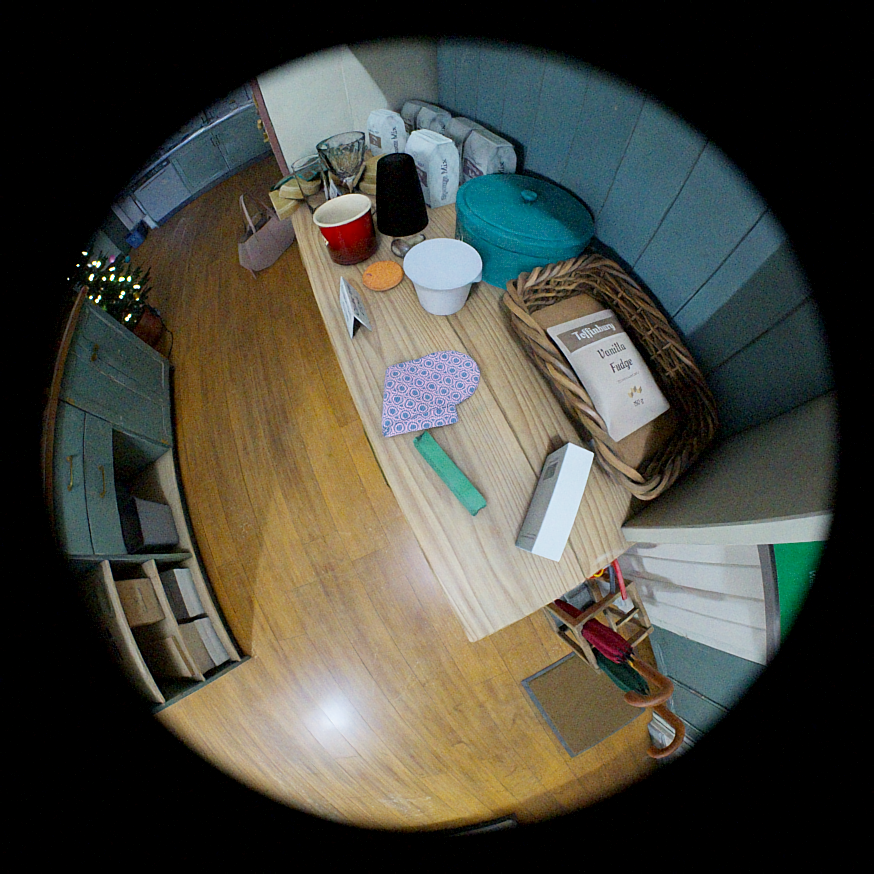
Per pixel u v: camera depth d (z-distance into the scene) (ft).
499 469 1.149
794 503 0.308
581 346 1.146
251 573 3.716
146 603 2.103
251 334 4.736
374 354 1.273
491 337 1.290
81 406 1.850
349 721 3.090
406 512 1.112
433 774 2.745
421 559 3.819
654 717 2.762
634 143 0.679
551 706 3.113
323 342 4.633
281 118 1.252
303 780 2.505
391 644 3.501
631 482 0.905
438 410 1.178
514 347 1.278
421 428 1.162
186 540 3.492
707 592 1.531
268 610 3.576
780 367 0.620
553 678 3.264
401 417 1.147
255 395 4.424
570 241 1.047
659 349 1.145
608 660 1.943
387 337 1.294
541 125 1.029
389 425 1.138
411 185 1.179
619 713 2.932
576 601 3.474
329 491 4.046
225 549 3.794
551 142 1.083
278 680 3.244
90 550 1.458
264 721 2.941
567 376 0.999
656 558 2.217
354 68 0.955
